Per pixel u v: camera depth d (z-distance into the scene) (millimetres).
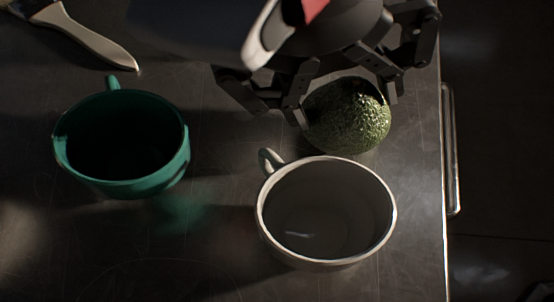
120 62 515
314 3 241
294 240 444
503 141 1459
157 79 518
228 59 235
